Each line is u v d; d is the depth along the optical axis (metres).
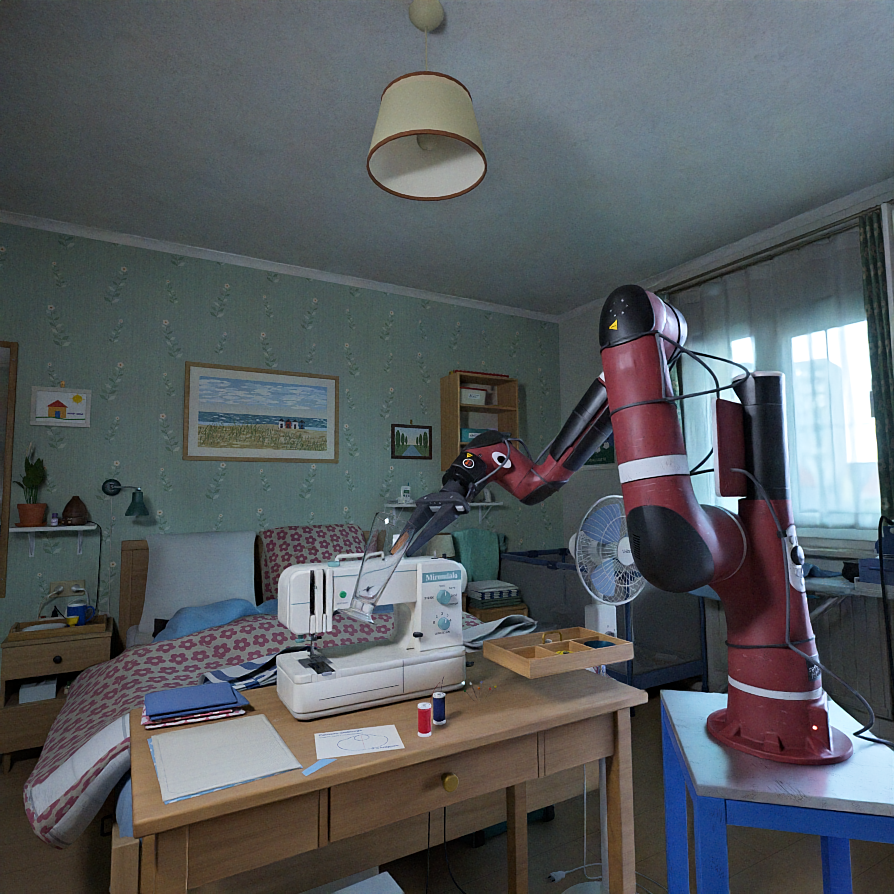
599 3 1.666
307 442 3.537
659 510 0.868
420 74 1.533
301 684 1.101
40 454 2.873
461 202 2.793
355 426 3.711
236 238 3.163
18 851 1.911
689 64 1.906
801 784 0.792
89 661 2.591
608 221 3.000
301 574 1.146
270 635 2.184
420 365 3.980
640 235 3.166
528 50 1.840
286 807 0.901
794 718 0.886
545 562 3.662
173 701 1.121
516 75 1.949
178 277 3.250
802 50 1.850
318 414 3.585
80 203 2.774
